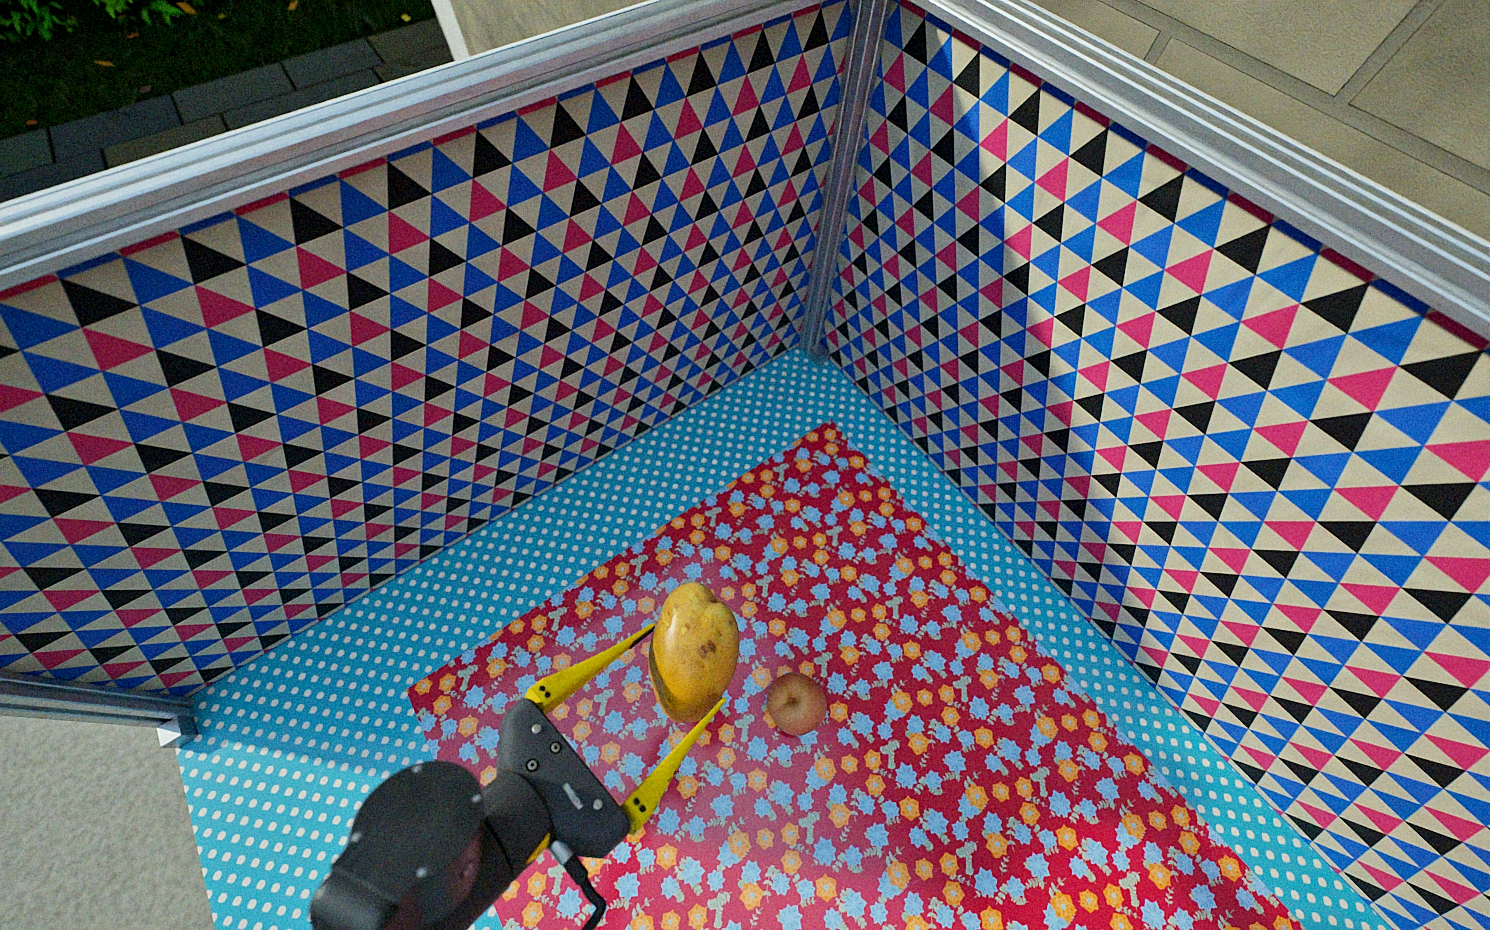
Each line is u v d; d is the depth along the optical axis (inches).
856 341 39.68
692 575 35.56
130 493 21.35
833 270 37.27
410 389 25.52
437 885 10.65
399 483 29.39
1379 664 21.81
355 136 16.46
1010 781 30.41
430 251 21.48
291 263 18.95
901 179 28.99
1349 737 24.37
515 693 32.09
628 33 18.90
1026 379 28.93
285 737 30.87
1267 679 26.25
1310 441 19.90
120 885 49.79
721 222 29.59
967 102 23.95
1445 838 23.16
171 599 26.06
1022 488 33.34
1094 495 29.14
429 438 28.36
